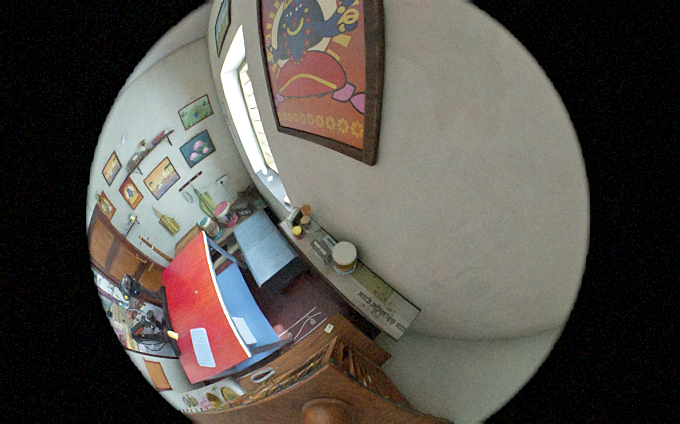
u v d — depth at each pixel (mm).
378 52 71
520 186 55
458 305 201
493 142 62
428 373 227
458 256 159
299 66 139
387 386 254
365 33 57
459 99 65
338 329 663
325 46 93
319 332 653
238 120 807
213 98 867
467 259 147
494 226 96
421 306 333
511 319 79
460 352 202
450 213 141
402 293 378
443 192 135
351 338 624
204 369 265
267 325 1066
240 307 1153
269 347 696
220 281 1320
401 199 193
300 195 531
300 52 115
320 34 79
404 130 128
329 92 149
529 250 57
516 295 76
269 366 480
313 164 319
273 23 71
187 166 1082
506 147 54
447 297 220
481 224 111
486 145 70
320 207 449
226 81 514
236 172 1725
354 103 139
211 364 320
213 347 416
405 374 312
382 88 105
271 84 211
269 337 985
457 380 108
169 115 528
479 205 104
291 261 1120
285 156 416
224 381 297
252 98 737
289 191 621
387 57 77
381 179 200
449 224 150
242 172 1802
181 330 398
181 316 476
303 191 480
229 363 376
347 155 202
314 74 138
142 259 485
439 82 66
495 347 96
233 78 535
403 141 138
